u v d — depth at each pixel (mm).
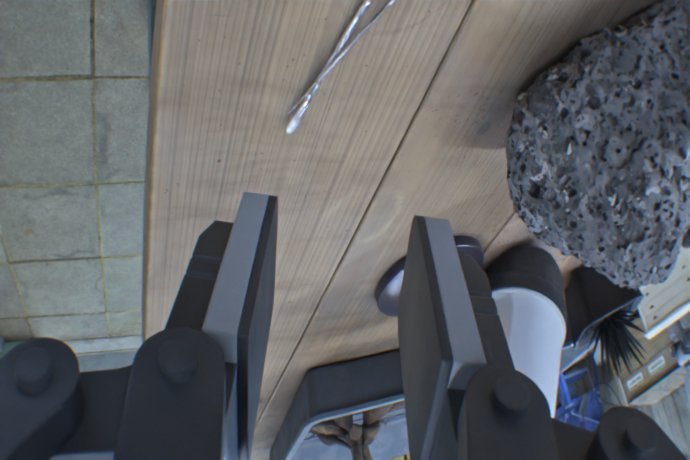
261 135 276
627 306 588
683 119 243
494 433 60
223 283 77
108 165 1433
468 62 281
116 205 1571
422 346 85
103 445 57
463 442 61
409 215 384
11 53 1053
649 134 244
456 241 428
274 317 441
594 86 255
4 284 1662
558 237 279
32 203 1430
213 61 230
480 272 97
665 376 4014
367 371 568
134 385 58
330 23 235
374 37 249
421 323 87
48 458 52
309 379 550
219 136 266
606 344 569
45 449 52
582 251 272
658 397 4076
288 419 638
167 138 255
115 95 1264
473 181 376
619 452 59
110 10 1084
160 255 326
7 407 51
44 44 1075
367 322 511
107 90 1242
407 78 277
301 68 250
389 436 852
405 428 866
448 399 72
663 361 3776
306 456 798
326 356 548
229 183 296
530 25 272
